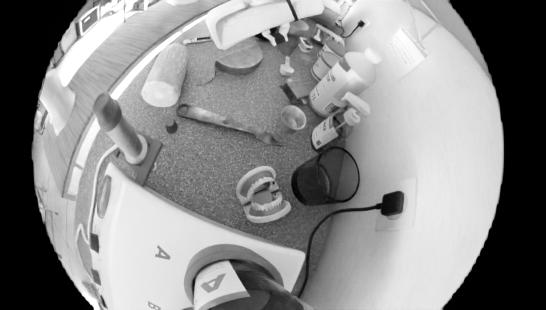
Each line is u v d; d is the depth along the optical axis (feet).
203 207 0.955
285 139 1.283
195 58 1.275
